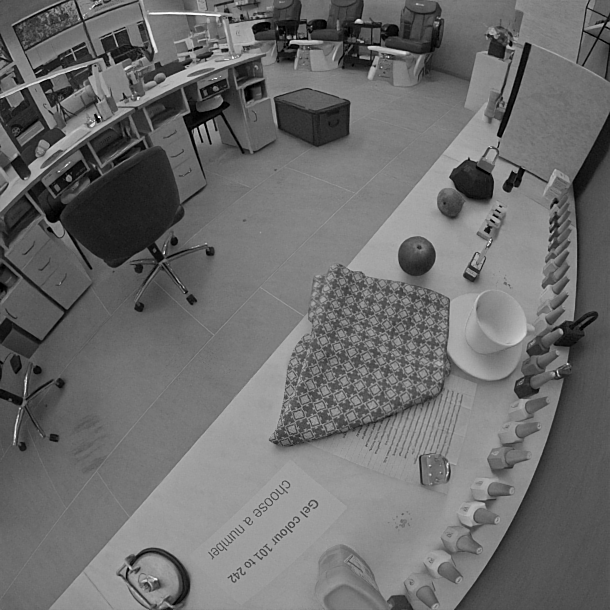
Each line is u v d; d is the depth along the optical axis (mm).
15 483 845
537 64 390
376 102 2622
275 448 346
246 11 4421
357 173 1849
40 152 1015
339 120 1980
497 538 245
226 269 1472
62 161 959
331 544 275
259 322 1296
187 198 1846
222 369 1189
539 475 280
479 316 396
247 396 385
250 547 276
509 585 171
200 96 1392
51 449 978
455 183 584
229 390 1139
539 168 605
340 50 3410
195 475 328
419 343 395
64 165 974
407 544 265
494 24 2341
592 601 68
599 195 438
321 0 3535
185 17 5143
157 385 1161
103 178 699
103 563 243
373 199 1691
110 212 796
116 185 746
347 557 212
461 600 213
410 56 2912
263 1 4023
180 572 247
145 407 1108
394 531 277
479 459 311
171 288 1436
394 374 368
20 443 931
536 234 513
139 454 996
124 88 3171
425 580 214
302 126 2035
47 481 885
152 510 299
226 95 1725
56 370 1212
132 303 1406
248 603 231
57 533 746
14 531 688
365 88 2920
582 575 99
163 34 5108
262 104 1810
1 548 602
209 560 264
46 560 648
